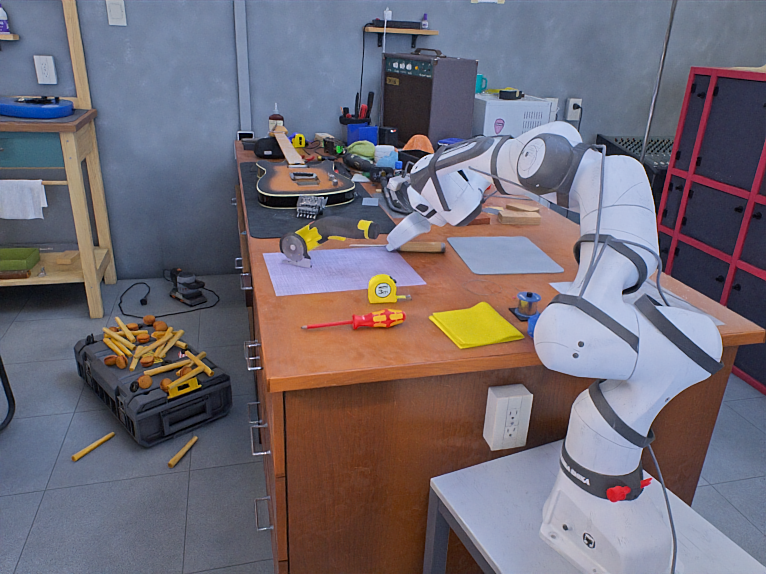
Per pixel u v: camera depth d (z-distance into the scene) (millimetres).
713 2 3513
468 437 1197
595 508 907
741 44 3664
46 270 2810
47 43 2758
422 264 1519
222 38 2930
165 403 1984
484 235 1762
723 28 3593
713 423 1366
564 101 3510
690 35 3555
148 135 3010
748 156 2489
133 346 2203
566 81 3466
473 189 1398
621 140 3456
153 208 3150
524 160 1018
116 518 1710
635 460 905
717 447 2138
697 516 1030
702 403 1332
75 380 2341
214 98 3023
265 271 1428
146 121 2984
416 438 1164
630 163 936
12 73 2768
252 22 2937
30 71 2783
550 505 967
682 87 3672
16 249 2884
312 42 3040
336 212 1900
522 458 1147
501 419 1142
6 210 2558
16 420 2098
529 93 3437
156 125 3002
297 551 1196
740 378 2586
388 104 3028
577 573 908
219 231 3284
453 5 3147
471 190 1386
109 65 2853
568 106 3493
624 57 3502
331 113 3196
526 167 1013
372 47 3123
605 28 3406
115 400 2032
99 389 2152
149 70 2903
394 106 2979
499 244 1684
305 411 1076
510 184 1193
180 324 2808
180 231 3230
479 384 1153
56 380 2336
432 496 1086
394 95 2964
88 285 2759
